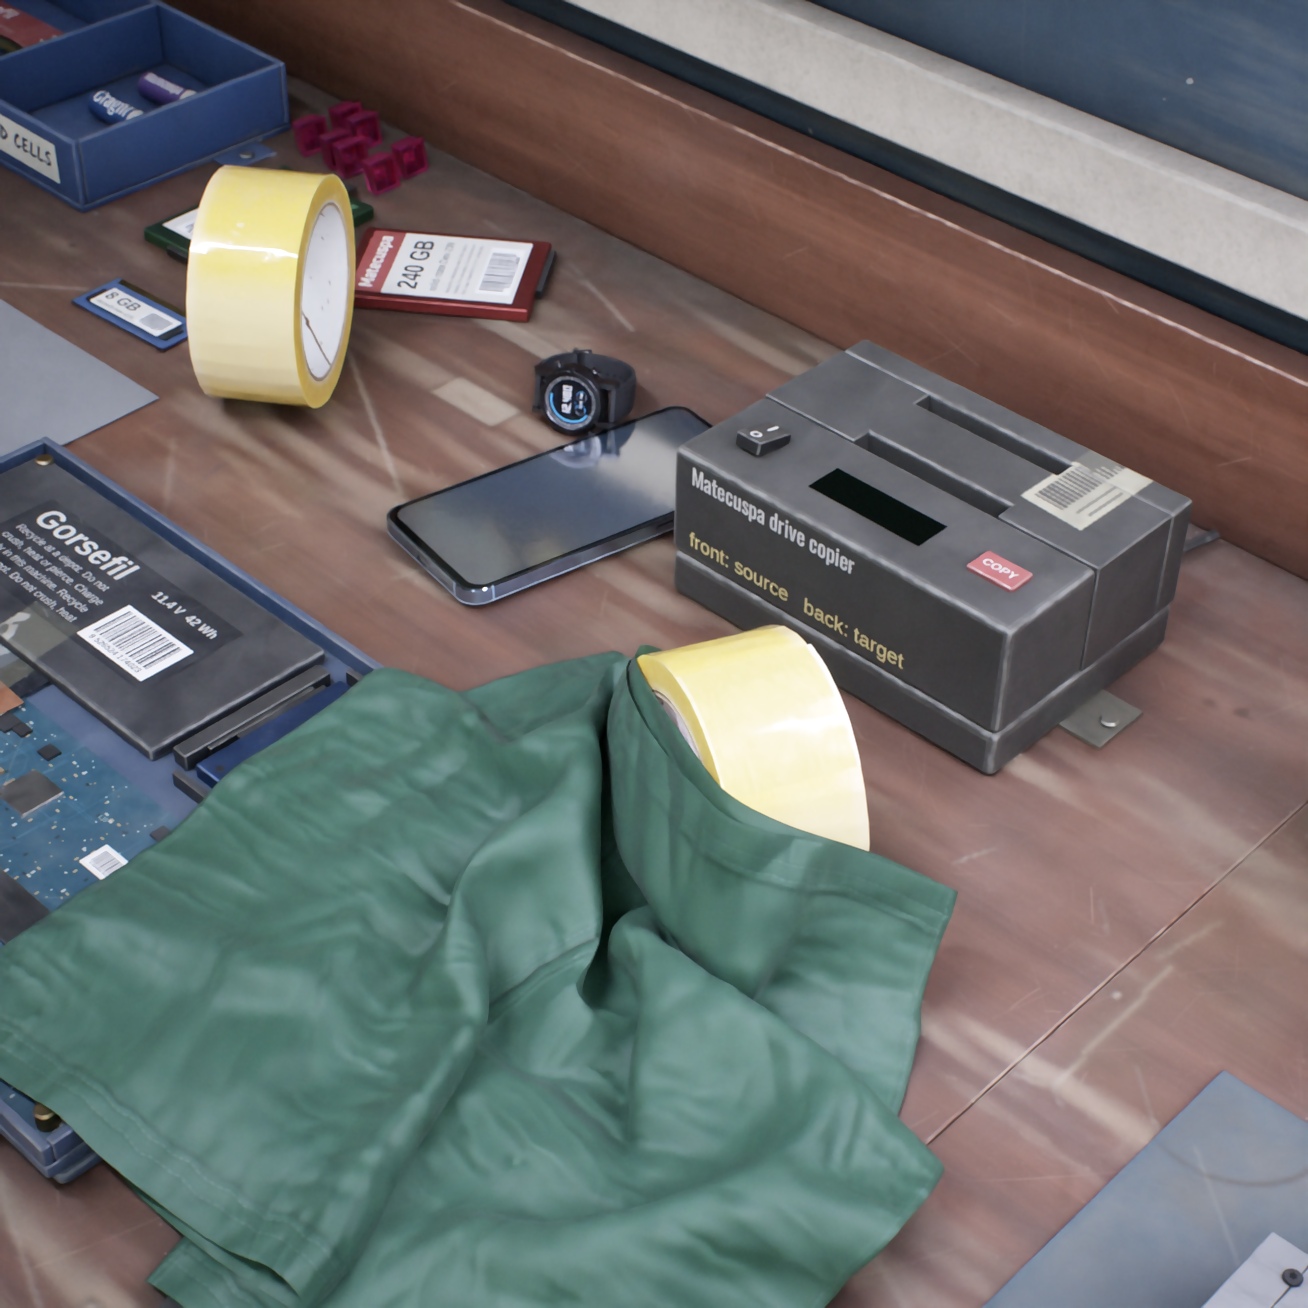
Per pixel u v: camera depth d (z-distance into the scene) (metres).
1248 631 0.975
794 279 1.141
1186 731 0.924
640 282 1.185
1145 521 0.909
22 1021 0.765
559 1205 0.722
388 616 0.969
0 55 1.363
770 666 0.783
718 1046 0.752
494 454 1.063
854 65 1.051
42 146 1.224
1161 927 0.840
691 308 1.167
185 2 1.402
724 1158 0.731
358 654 0.914
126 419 1.078
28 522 0.979
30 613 0.932
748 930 0.767
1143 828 0.880
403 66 1.282
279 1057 0.751
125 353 1.122
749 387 1.112
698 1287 0.693
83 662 0.909
